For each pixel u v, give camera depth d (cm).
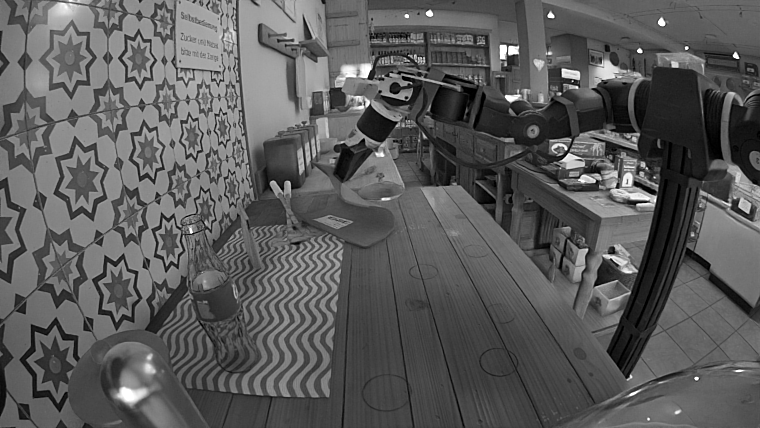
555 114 46.1
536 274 44.5
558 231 173.9
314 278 48.0
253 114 90.6
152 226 40.0
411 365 30.9
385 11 541.4
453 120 46.5
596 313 131.4
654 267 37.8
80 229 24.3
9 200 13.2
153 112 39.2
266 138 104.1
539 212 203.3
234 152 74.2
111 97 28.6
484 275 45.9
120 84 29.9
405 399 26.8
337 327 37.4
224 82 66.1
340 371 30.6
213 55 57.7
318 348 33.8
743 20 119.3
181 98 47.5
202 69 53.8
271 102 109.5
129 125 33.5
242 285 46.5
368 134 49.4
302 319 38.8
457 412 24.7
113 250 30.4
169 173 45.1
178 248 47.2
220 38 60.6
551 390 24.9
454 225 63.7
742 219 109.6
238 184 76.7
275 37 103.7
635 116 37.2
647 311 38.9
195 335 35.0
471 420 23.6
